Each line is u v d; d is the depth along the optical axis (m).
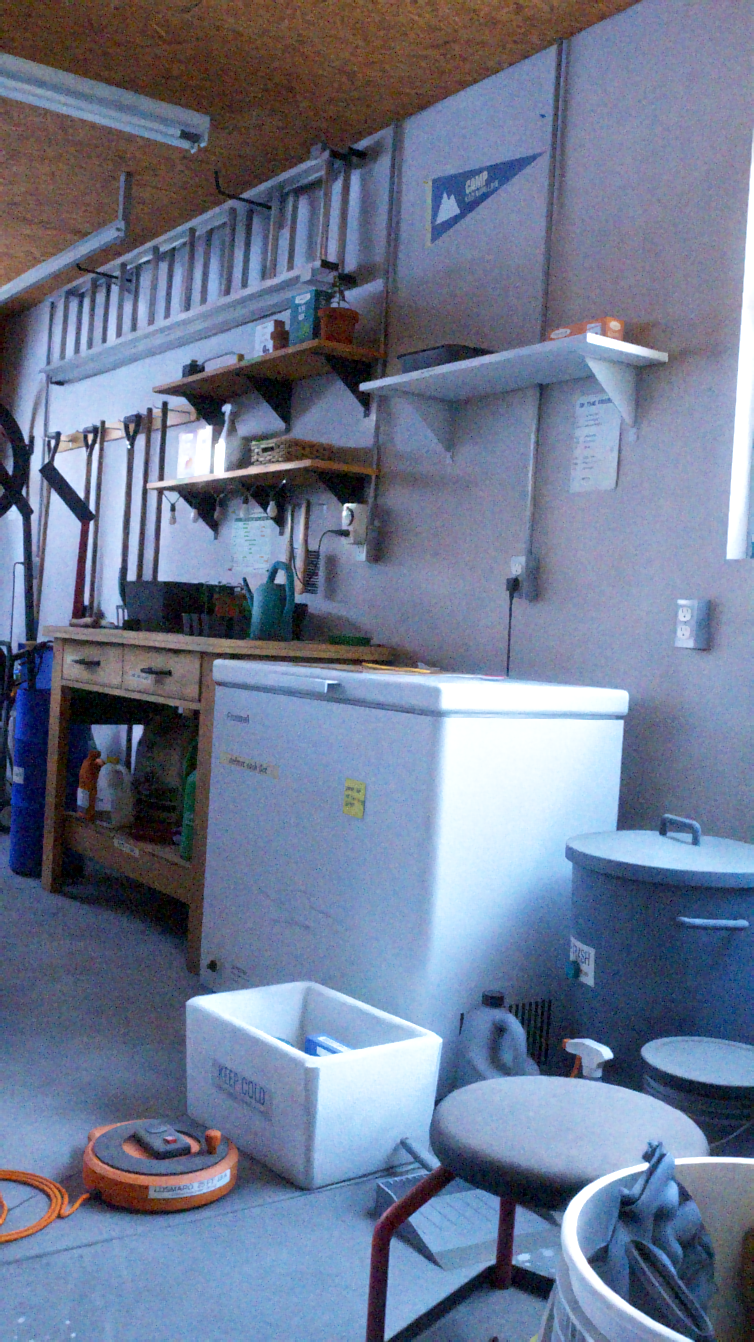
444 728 2.447
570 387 3.074
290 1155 2.139
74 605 4.751
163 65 3.410
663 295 2.835
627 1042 2.261
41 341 6.107
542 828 2.604
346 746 2.692
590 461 3.006
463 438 3.408
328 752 2.749
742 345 2.658
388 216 3.691
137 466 5.135
